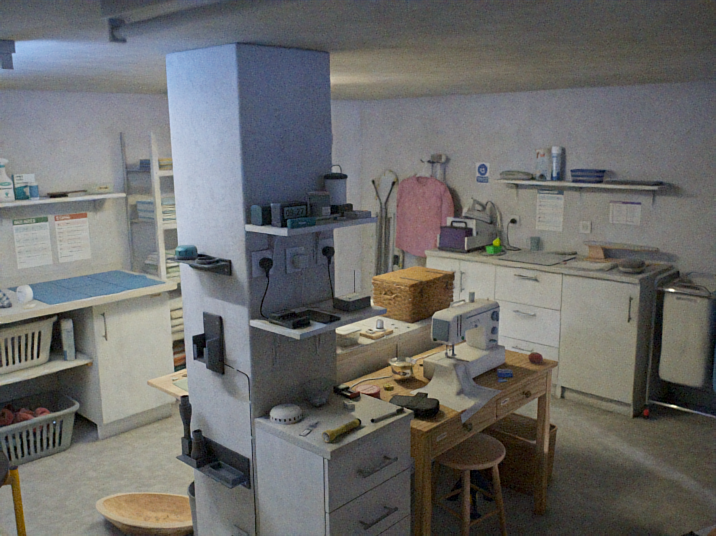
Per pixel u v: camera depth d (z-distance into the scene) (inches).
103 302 150.07
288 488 86.73
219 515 99.36
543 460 124.00
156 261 179.56
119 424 163.32
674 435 158.16
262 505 91.34
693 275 171.44
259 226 82.70
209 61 84.18
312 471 82.82
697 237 169.39
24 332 146.60
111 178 176.05
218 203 87.52
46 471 145.72
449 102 213.27
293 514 86.86
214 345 90.84
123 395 160.10
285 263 89.90
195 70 86.46
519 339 185.70
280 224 81.16
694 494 132.69
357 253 248.05
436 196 211.81
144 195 183.44
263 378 89.83
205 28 69.72
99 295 150.69
